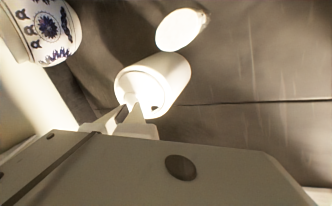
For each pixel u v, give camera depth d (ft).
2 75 1.100
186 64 0.432
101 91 1.111
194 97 0.498
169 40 0.290
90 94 1.357
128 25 0.553
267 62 0.311
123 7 0.526
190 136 0.617
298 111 0.314
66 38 0.723
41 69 1.302
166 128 0.719
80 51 1.016
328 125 0.291
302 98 0.299
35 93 1.253
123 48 0.647
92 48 0.862
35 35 0.596
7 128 1.097
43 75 1.311
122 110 0.320
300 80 0.288
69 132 0.221
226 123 0.458
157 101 0.382
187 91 0.507
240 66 0.351
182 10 0.243
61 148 0.174
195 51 0.414
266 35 0.291
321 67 0.260
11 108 1.124
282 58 0.291
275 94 0.329
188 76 0.440
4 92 1.101
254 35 0.304
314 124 0.306
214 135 0.519
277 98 0.330
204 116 0.508
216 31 0.351
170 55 0.433
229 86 0.394
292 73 0.291
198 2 0.347
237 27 0.318
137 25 0.521
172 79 0.350
